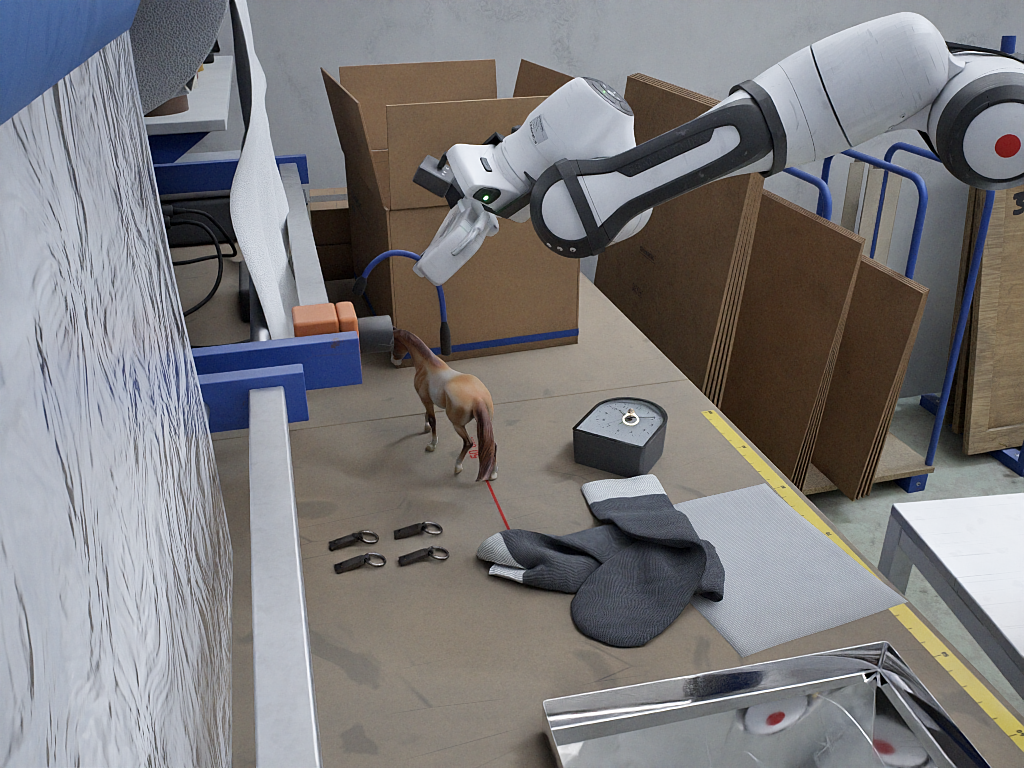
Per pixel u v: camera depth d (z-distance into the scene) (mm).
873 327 2422
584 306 1613
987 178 790
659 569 908
